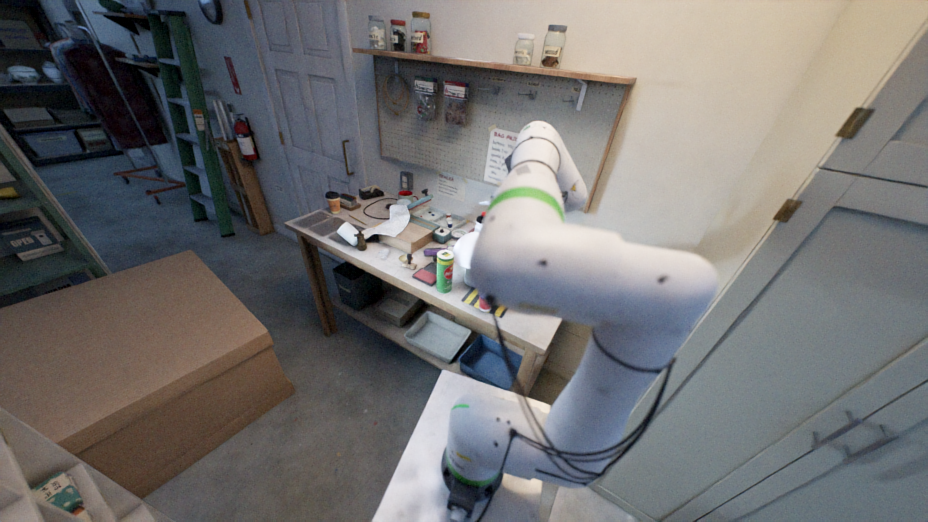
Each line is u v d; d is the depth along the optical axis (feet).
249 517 4.445
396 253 4.931
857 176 1.943
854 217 2.052
